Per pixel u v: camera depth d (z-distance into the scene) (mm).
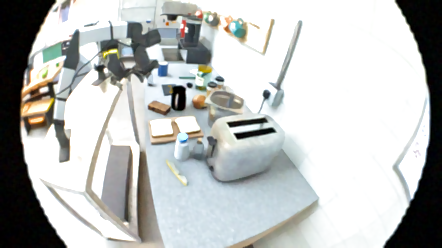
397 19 182
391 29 238
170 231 394
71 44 304
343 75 468
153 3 3208
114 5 2760
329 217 517
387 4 193
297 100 684
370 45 344
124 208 918
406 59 215
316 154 606
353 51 412
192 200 498
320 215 563
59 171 354
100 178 1245
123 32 444
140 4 3078
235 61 1140
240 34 935
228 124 570
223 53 1298
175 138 686
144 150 1682
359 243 328
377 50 324
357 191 418
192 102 929
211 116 768
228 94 834
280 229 805
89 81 856
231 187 569
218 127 532
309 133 637
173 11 1625
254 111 991
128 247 840
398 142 282
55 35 2114
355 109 440
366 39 352
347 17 393
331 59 502
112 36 425
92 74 936
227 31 1047
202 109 923
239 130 536
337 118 511
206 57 1484
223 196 533
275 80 799
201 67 1022
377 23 287
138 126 1948
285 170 678
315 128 607
